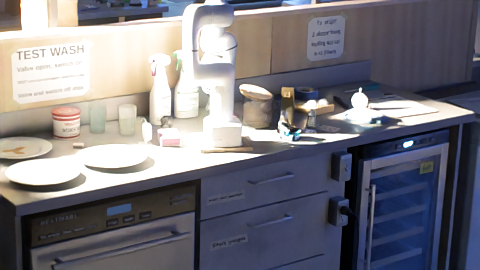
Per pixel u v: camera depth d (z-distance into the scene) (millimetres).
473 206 4057
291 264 3516
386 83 4454
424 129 3717
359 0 4287
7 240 2905
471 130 3992
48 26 3484
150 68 3677
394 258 3988
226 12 3228
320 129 3576
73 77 3491
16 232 2839
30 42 3360
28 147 3259
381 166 3726
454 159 3957
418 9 4454
